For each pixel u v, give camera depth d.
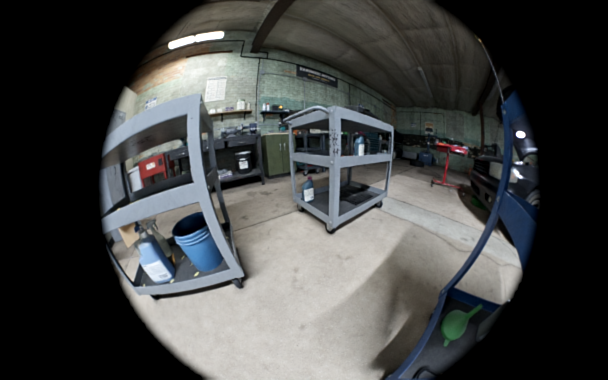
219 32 0.621
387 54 1.715
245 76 1.837
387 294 0.464
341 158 0.720
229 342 0.188
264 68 1.992
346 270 0.650
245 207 1.379
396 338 0.232
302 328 0.339
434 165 5.337
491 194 0.540
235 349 0.167
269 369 0.124
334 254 0.775
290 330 0.325
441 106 3.851
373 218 1.155
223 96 1.738
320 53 2.083
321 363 0.181
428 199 1.474
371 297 0.468
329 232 0.969
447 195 1.564
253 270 0.620
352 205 1.127
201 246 0.389
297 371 0.138
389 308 0.388
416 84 2.800
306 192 1.150
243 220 1.123
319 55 2.244
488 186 0.595
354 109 0.837
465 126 3.257
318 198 1.283
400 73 2.450
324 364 0.176
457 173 3.687
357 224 1.081
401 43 1.224
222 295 0.412
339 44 1.779
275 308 0.421
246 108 2.147
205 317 0.251
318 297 0.496
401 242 0.812
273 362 0.162
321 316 0.399
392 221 1.082
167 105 0.147
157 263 0.207
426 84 2.535
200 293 0.364
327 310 0.427
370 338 0.268
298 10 0.702
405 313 0.336
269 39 1.416
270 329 0.314
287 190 1.906
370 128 0.966
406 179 2.462
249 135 1.814
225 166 2.239
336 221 0.837
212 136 0.549
